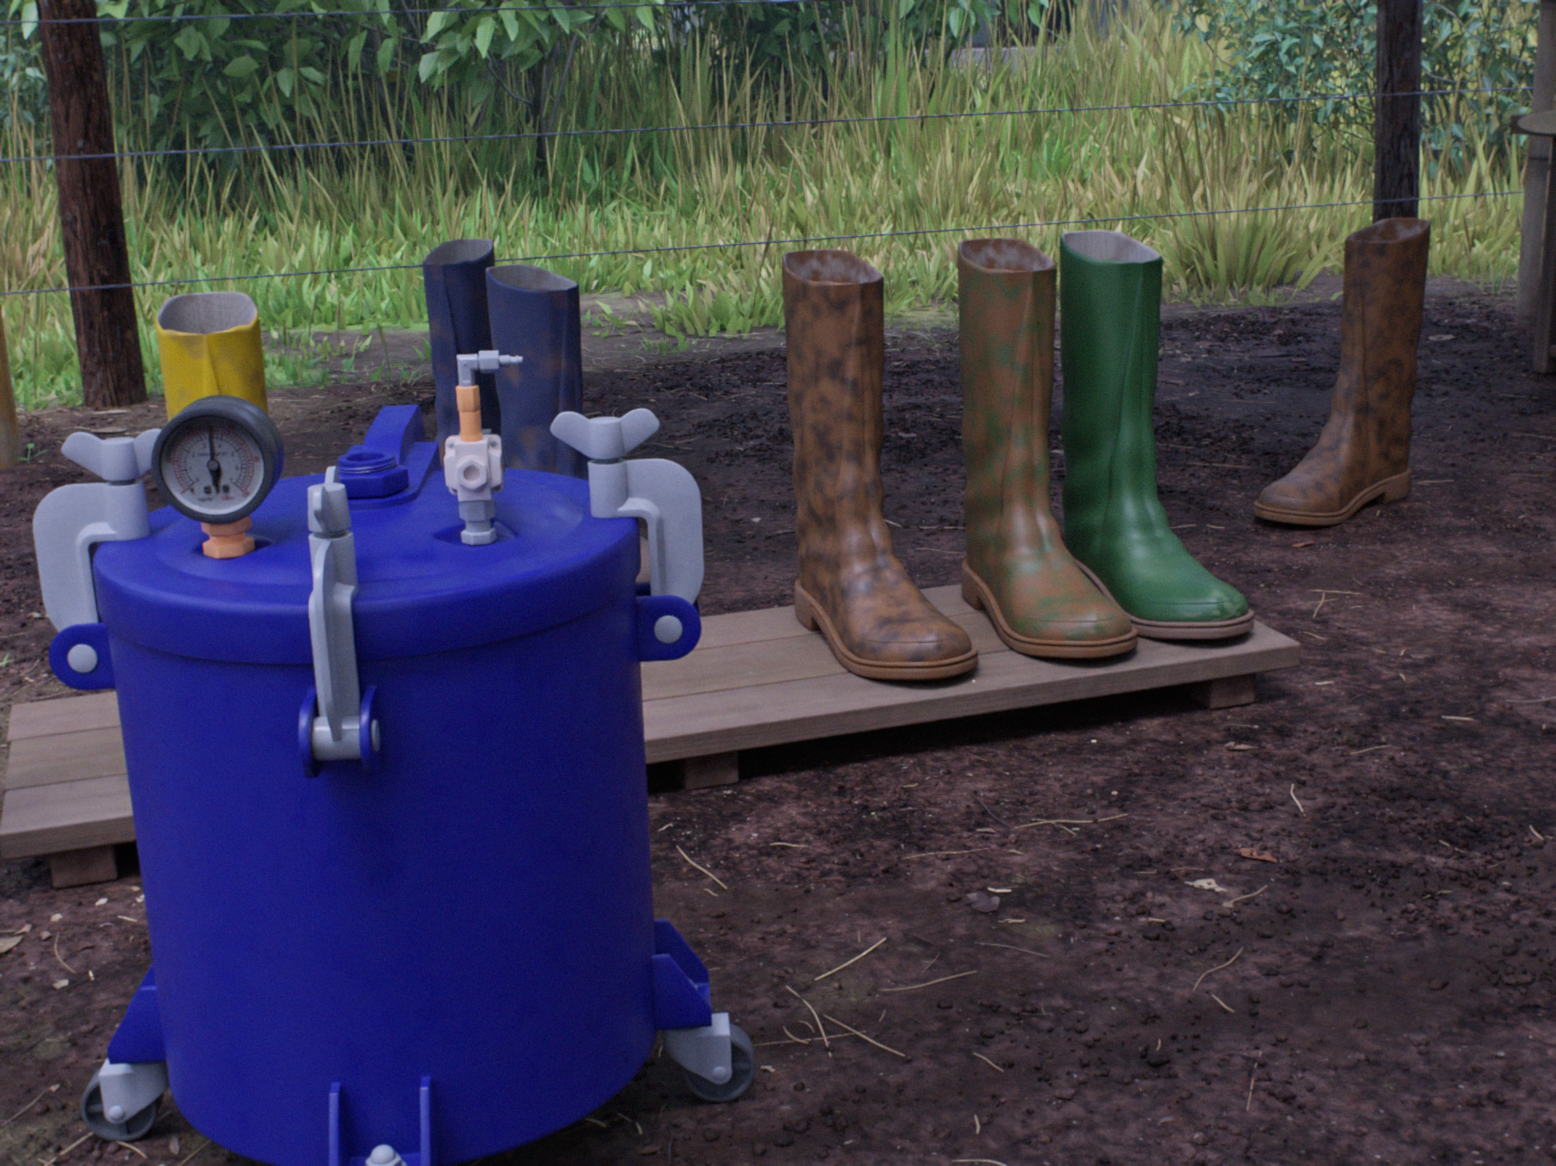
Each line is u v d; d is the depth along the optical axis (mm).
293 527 1048
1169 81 8437
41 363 3910
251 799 997
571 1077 1089
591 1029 1095
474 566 1012
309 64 6318
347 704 959
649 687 1792
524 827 1031
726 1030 1204
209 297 1734
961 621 1958
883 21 9074
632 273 4904
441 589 975
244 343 1647
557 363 2285
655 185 6966
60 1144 1189
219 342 1631
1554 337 3415
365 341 4260
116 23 6691
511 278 2356
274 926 1016
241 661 970
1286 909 1448
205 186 6205
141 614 993
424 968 1024
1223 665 1840
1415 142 4277
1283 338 3878
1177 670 1825
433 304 2554
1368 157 6912
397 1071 1037
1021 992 1338
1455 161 6017
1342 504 2512
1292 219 4807
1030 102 9071
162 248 5368
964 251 1959
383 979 1021
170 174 6613
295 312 4526
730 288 4721
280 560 1006
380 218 5438
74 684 1099
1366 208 5608
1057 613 1824
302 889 1006
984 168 6231
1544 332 3417
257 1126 1061
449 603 973
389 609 963
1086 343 1947
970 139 7198
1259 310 4214
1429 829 1582
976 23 8170
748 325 4231
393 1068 1036
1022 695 1776
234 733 988
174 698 1001
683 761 1699
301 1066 1038
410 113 7183
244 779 994
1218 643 1869
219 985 1044
